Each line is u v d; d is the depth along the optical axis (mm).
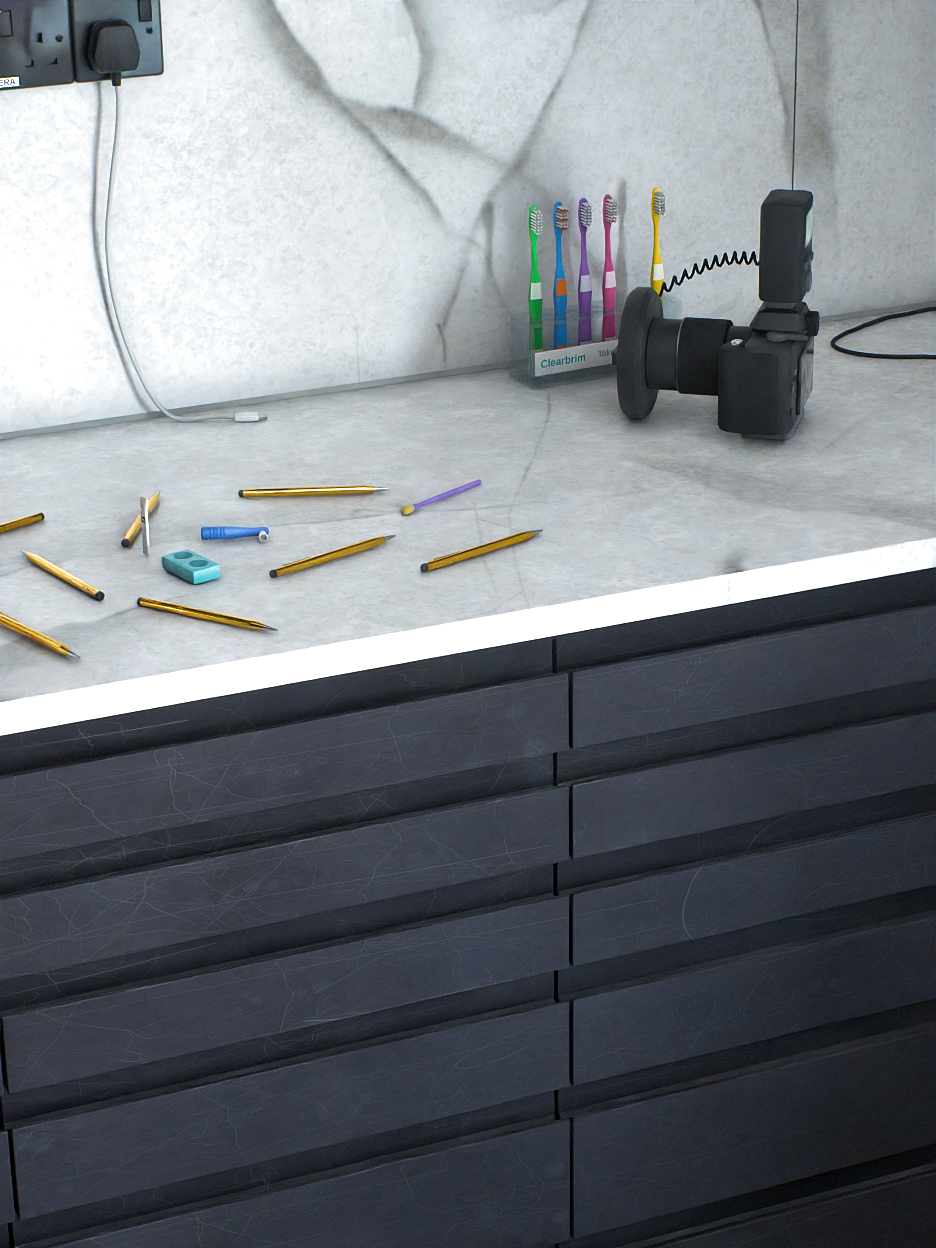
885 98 2991
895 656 2503
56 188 2673
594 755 2453
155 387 2781
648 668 2405
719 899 2519
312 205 2780
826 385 2849
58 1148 2340
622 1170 2583
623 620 2355
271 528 2497
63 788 2228
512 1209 2548
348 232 2805
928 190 3051
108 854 2300
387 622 2294
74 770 2226
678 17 2865
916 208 3053
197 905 2312
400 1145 2515
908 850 2585
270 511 2537
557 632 2334
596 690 2392
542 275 2905
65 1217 2404
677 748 2485
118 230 2711
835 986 2607
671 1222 2669
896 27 2967
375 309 2845
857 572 2431
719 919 2527
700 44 2885
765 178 2968
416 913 2437
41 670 2214
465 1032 2461
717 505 2533
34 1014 2288
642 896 2485
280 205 2767
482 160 2835
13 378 2721
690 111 2907
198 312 2772
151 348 2766
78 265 2708
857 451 2662
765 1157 2645
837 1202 2699
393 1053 2439
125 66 2624
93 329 2736
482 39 2790
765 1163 2647
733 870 2514
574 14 2819
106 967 2336
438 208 2834
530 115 2838
